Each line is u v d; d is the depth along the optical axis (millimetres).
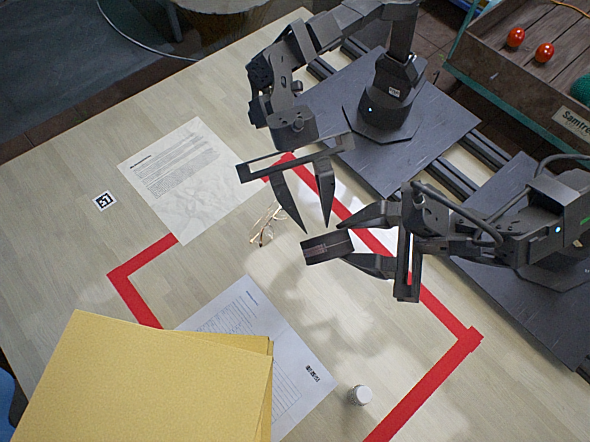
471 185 930
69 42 2408
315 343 790
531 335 812
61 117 2197
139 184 948
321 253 482
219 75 1124
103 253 864
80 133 1013
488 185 924
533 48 1844
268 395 656
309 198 946
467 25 1637
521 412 744
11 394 725
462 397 753
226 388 528
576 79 1640
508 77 1631
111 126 1027
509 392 760
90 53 2392
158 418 509
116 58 2398
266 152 1004
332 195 480
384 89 933
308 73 1139
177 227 898
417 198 348
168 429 503
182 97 1081
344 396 747
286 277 852
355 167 936
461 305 836
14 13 2450
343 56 1177
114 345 548
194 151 998
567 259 766
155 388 525
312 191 955
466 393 756
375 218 492
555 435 728
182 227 898
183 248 876
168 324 798
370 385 757
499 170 945
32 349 768
